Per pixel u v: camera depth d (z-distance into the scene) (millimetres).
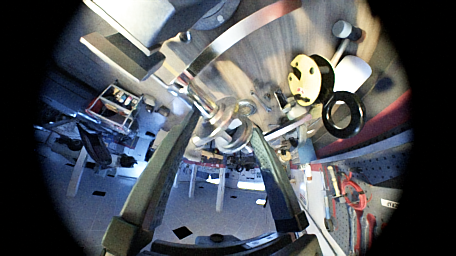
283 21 95
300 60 135
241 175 8329
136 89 1226
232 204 4403
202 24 115
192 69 58
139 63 96
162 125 2813
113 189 2009
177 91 63
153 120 2496
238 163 5741
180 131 57
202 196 5371
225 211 3467
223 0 68
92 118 769
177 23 58
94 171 1167
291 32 110
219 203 3611
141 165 5160
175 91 63
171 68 952
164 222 1763
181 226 1836
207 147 5456
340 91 70
